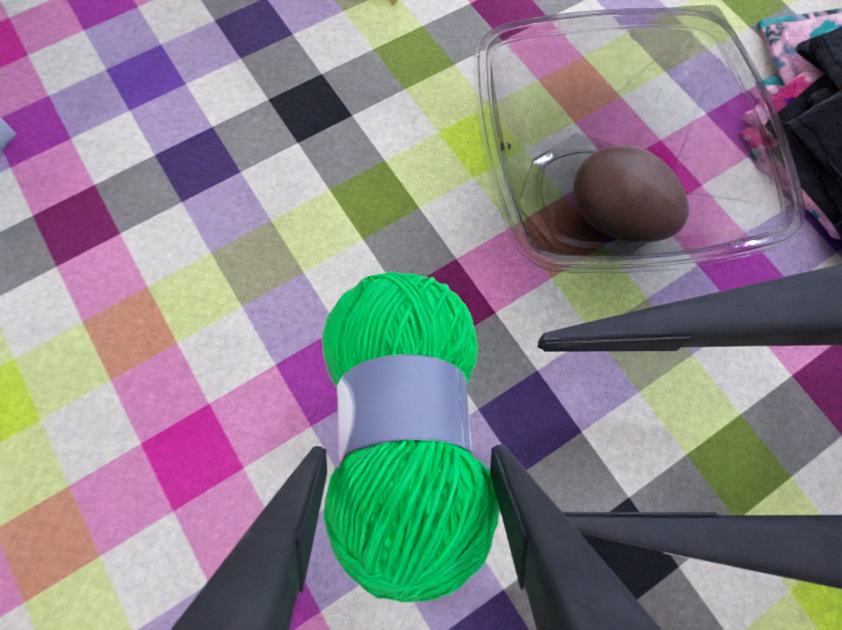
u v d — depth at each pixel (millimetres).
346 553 195
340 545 197
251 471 344
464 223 402
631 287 389
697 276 393
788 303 217
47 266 385
